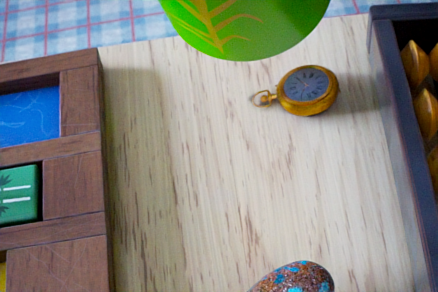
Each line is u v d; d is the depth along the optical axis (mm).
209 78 399
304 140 370
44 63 395
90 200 341
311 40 409
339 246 334
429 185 309
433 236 295
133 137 380
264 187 356
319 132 372
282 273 301
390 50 355
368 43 386
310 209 347
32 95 396
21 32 1561
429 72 366
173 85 398
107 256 324
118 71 408
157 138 378
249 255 336
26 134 381
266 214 347
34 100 394
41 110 389
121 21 1549
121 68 409
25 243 331
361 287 322
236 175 361
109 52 417
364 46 403
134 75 405
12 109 392
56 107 389
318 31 412
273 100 386
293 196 351
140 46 417
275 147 369
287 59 402
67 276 319
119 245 345
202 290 328
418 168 314
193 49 412
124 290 331
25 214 338
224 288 328
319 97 370
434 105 338
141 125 384
